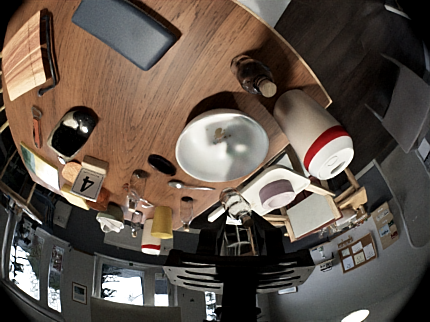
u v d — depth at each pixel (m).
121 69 0.175
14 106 0.129
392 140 1.354
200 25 0.145
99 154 0.295
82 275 1.210
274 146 0.317
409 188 0.852
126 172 0.348
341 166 0.154
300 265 0.098
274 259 0.116
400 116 0.502
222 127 0.262
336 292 1.337
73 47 0.122
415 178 0.748
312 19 0.518
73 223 1.619
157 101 0.225
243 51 0.175
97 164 0.296
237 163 0.297
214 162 0.305
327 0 0.361
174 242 2.512
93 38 0.126
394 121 0.592
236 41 0.164
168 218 0.464
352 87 0.846
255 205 0.559
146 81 0.197
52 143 0.186
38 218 0.949
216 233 0.150
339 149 0.126
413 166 0.828
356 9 0.296
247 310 0.075
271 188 0.430
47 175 0.319
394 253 0.711
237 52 0.176
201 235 0.151
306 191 1.138
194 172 0.277
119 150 0.293
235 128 0.264
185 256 0.131
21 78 0.090
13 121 0.153
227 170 0.300
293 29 0.603
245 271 0.104
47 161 0.284
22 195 1.046
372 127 1.177
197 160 0.290
